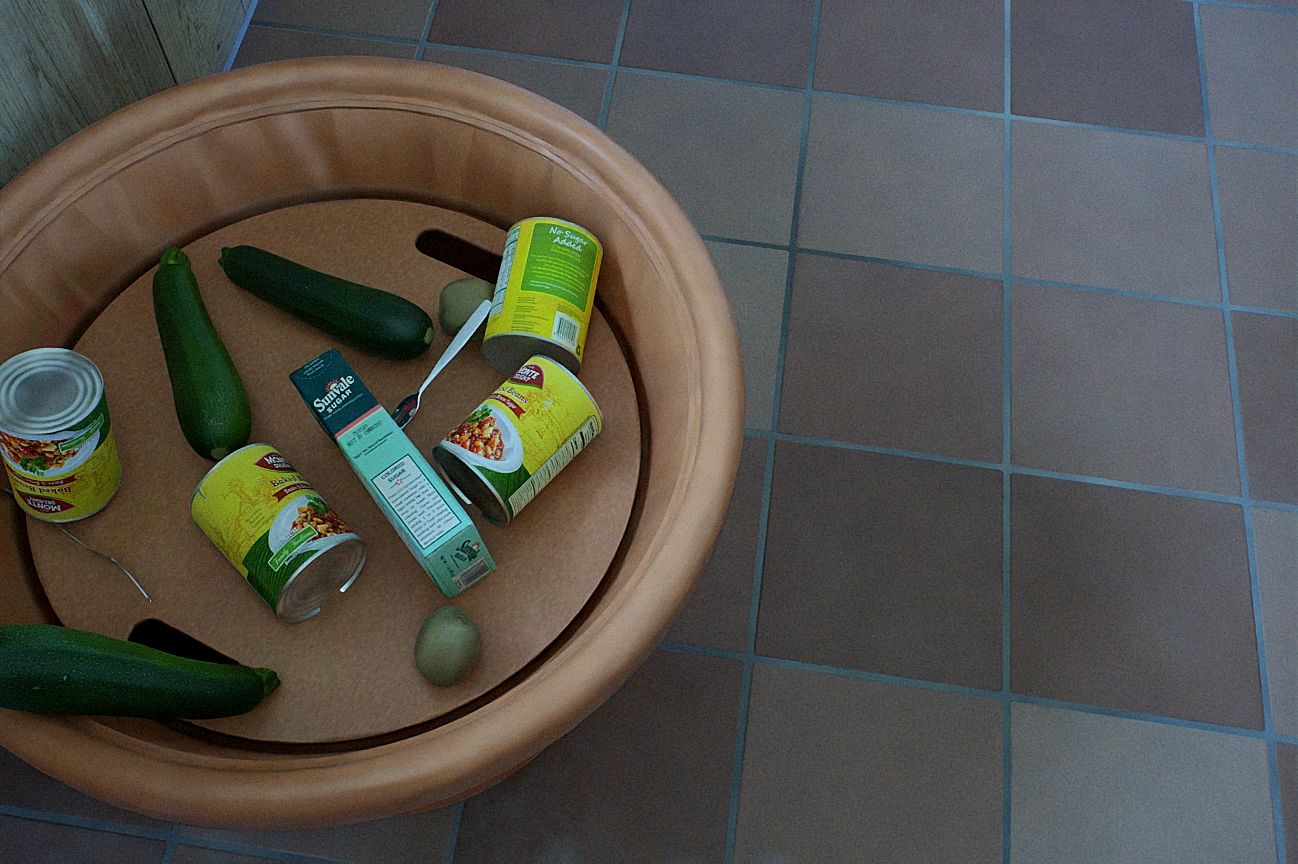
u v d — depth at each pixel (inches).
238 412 35.73
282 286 38.10
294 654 34.12
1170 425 53.57
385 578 35.23
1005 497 51.80
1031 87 62.92
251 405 37.87
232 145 39.84
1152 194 59.69
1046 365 54.95
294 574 32.33
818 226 58.47
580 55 63.53
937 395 54.13
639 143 60.76
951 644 48.69
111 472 35.49
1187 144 61.24
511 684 34.03
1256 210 59.32
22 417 32.67
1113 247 58.13
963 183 59.85
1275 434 53.44
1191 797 45.98
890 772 46.26
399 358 37.69
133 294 39.76
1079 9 65.64
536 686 29.85
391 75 39.23
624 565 35.07
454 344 37.72
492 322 36.56
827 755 46.53
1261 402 54.19
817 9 65.36
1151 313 56.37
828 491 51.81
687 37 64.24
